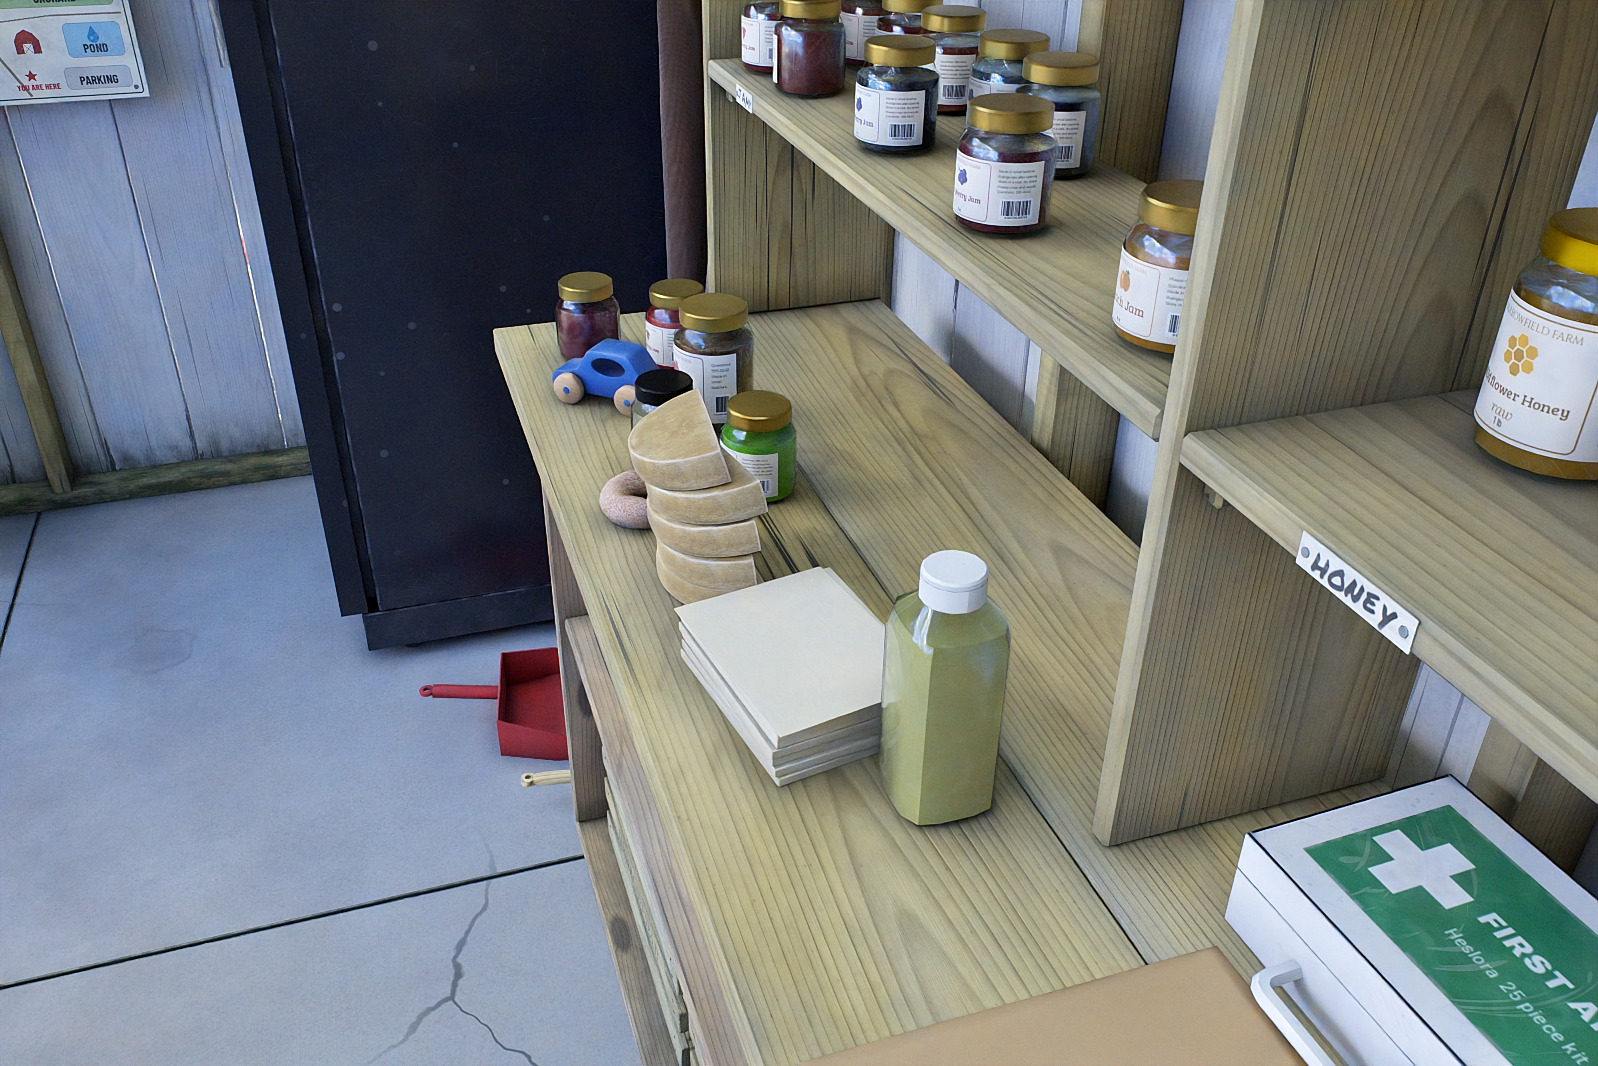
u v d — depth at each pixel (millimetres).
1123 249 763
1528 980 674
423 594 2379
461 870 1987
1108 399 753
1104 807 834
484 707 2316
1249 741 837
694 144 1979
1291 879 732
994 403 1601
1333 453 669
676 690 982
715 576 1032
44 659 2420
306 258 2035
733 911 800
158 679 2373
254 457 3008
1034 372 1491
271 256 2006
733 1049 1174
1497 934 700
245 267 2824
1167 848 849
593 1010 1774
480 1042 1729
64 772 2162
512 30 1955
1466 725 950
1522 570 577
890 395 1418
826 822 866
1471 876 735
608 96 2046
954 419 1370
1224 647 785
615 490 1179
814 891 814
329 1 1860
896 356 1505
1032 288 861
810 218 1568
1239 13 594
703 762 914
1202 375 676
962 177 935
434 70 1948
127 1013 1763
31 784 2137
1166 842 853
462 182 2041
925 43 1089
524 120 2024
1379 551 590
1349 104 622
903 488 1245
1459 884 730
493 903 1932
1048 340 809
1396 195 658
